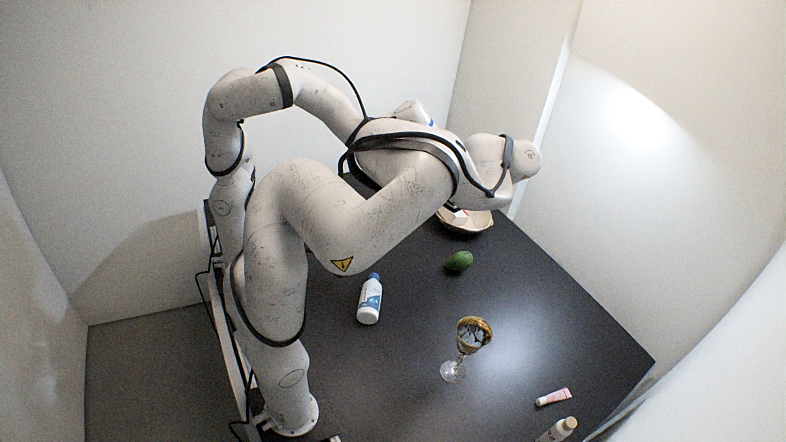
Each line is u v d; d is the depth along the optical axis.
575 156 1.317
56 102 0.929
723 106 0.740
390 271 1.162
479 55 1.593
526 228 1.643
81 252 1.313
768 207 0.661
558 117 1.349
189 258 1.671
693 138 0.859
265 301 0.429
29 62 0.783
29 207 1.051
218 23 1.122
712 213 0.840
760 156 0.663
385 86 1.640
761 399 0.202
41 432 0.771
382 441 0.717
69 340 1.263
